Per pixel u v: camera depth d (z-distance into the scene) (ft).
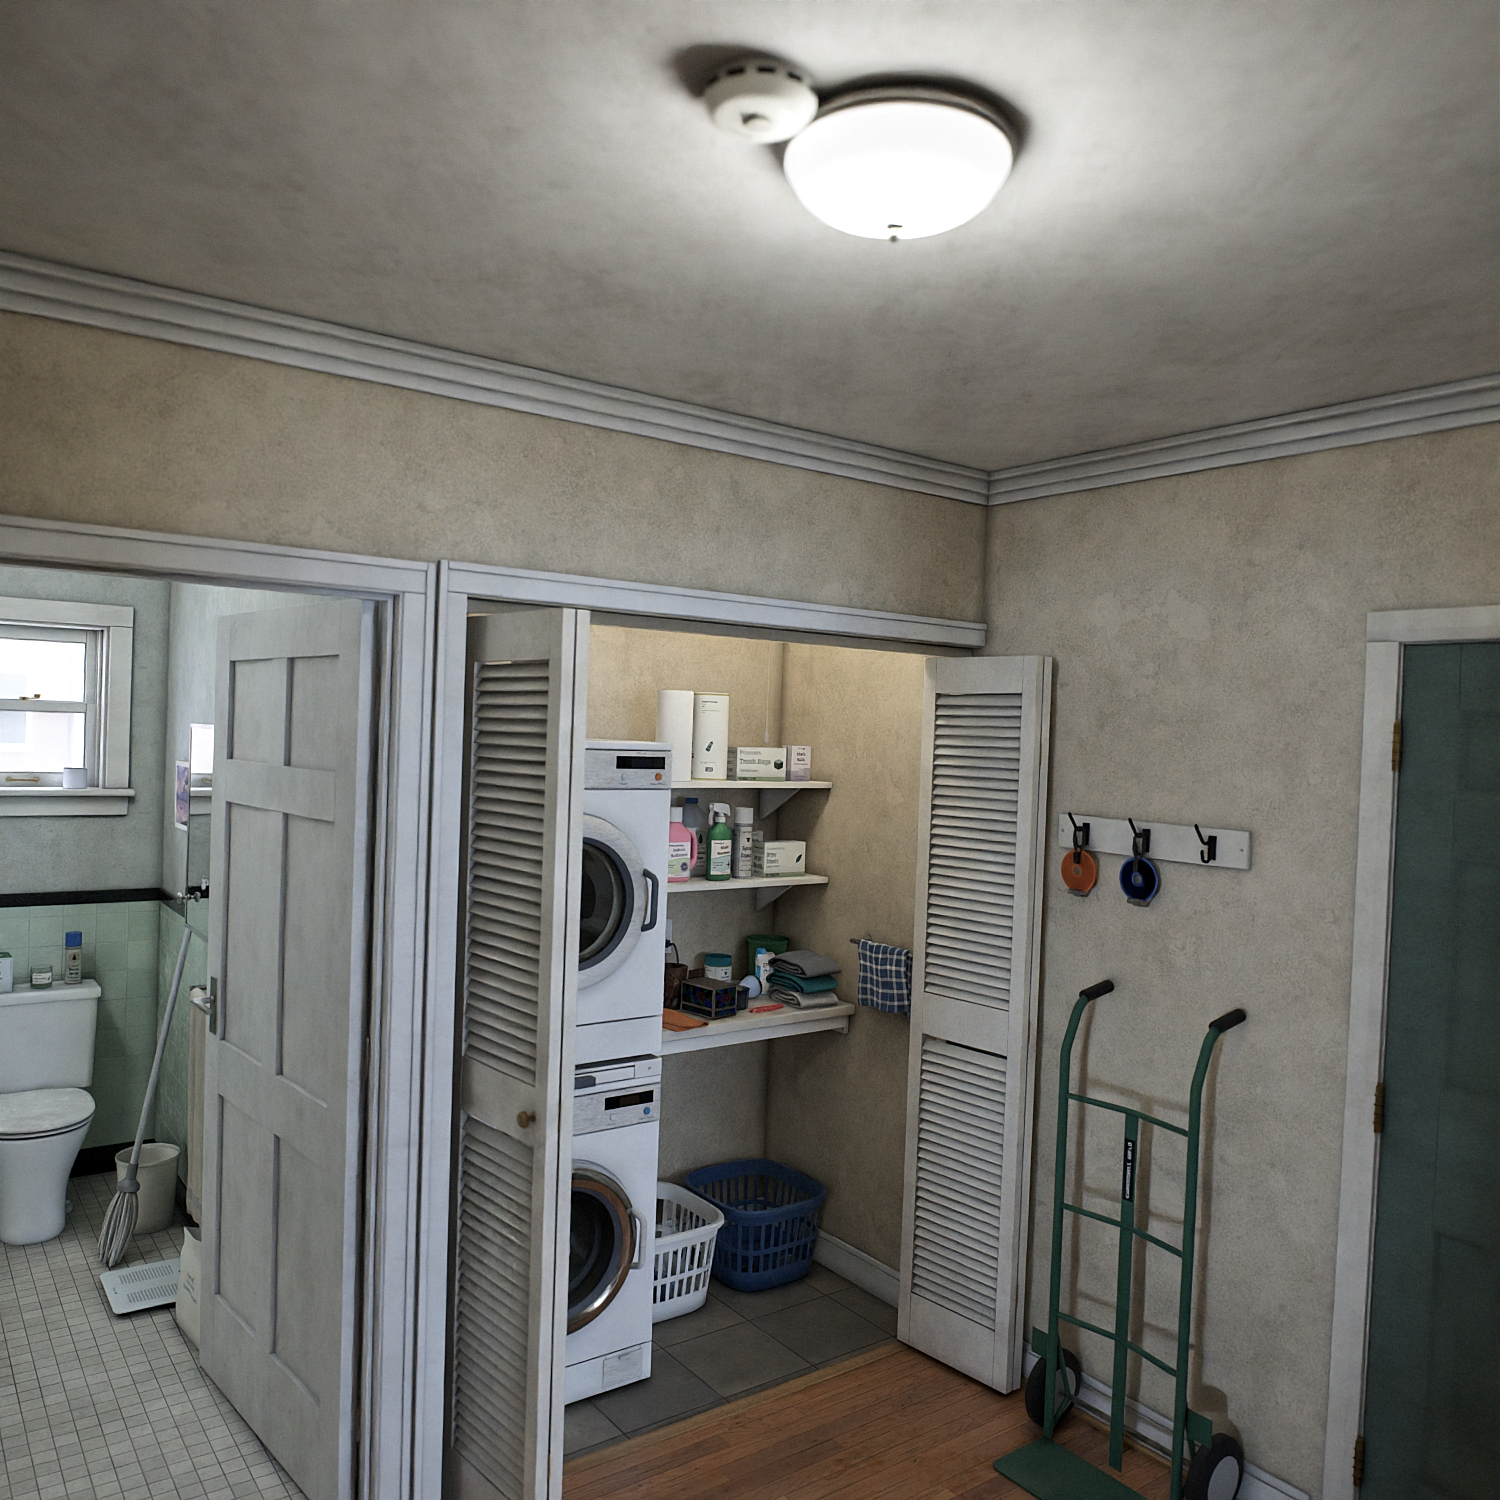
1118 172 5.253
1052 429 9.672
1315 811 8.880
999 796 10.801
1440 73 4.359
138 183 5.697
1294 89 4.519
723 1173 13.634
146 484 7.223
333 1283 8.542
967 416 9.382
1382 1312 8.393
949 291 6.756
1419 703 8.291
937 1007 11.254
